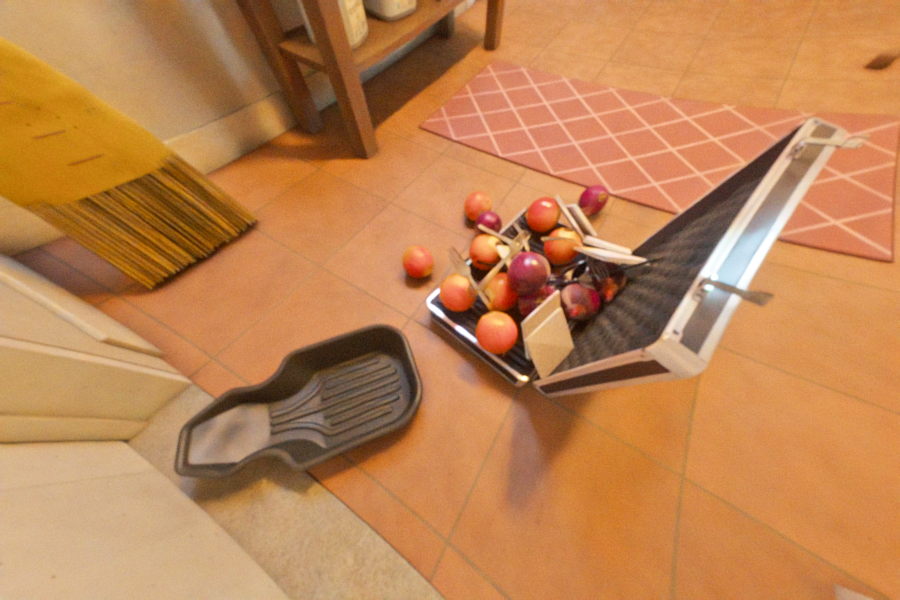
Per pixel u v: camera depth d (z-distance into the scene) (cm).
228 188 83.9
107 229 58.3
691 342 23.6
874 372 57.1
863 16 122.4
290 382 51.2
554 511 45.2
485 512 45.0
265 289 66.6
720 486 47.5
